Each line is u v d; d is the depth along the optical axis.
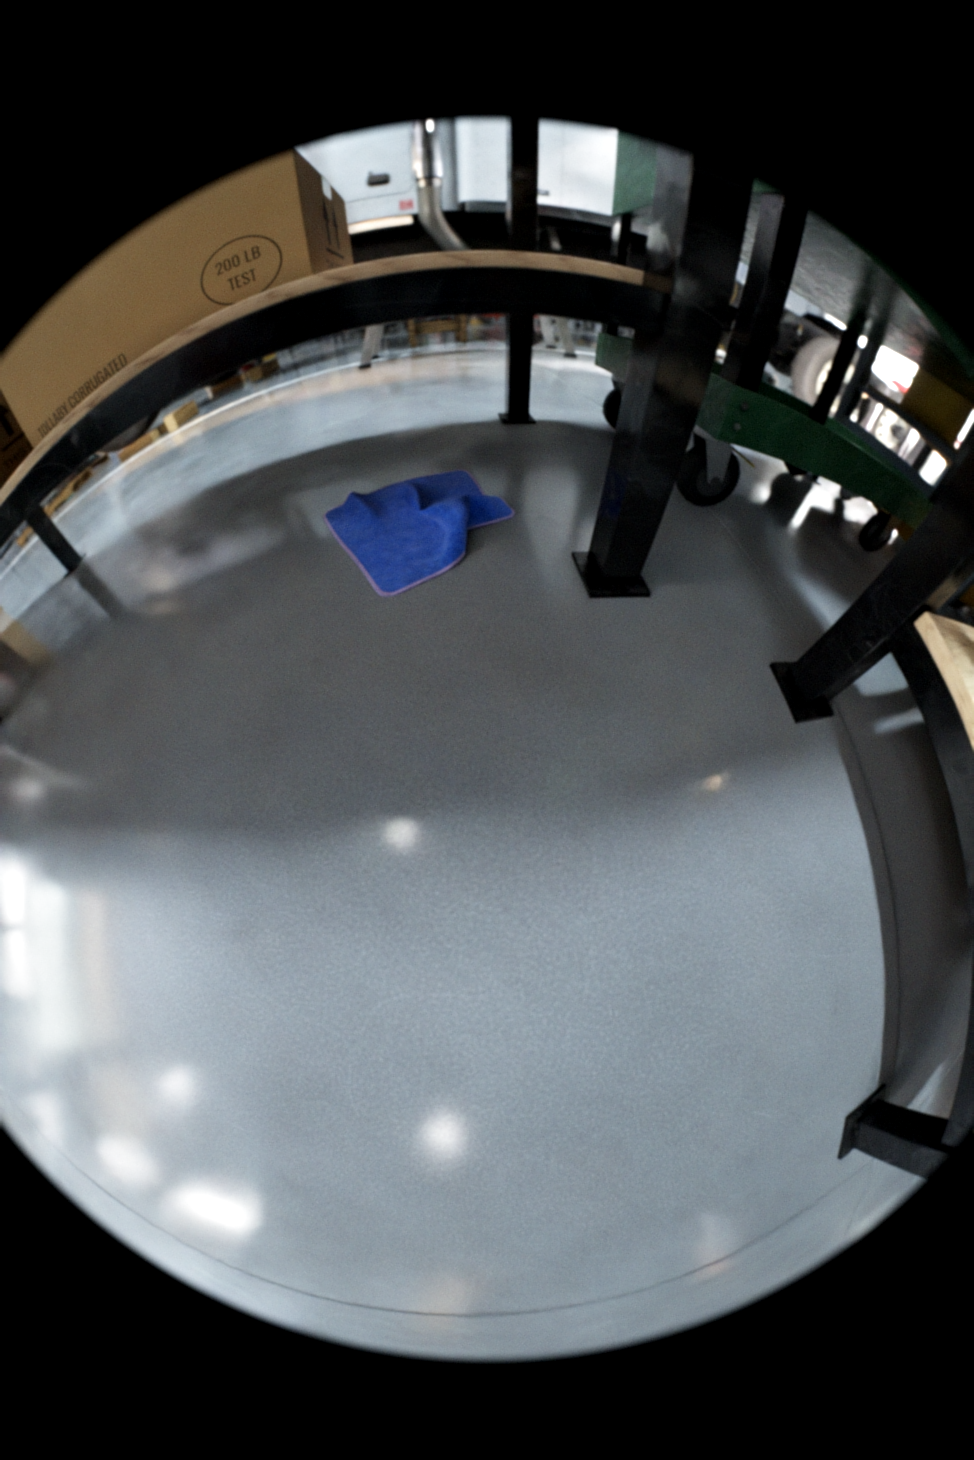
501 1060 0.207
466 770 0.304
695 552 0.431
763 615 0.385
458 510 0.405
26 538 1.375
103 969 0.203
